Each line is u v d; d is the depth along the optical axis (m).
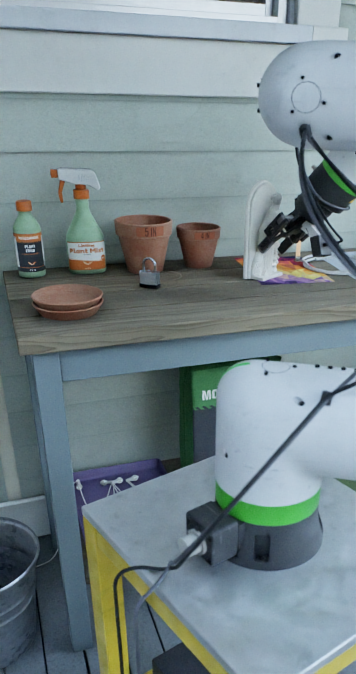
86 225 1.306
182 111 1.369
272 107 0.722
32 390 1.451
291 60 0.701
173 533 0.819
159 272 1.256
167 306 1.166
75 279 1.321
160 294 1.233
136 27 1.231
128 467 1.662
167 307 1.160
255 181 1.499
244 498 0.727
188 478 0.936
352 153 1.130
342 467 0.683
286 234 1.271
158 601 0.743
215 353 1.170
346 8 1.392
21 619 1.326
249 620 0.687
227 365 1.474
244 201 1.517
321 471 0.698
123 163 1.376
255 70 1.367
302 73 0.695
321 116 0.711
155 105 1.345
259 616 0.693
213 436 1.548
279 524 0.738
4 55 1.191
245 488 0.573
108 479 1.633
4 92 1.230
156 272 1.252
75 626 1.356
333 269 1.443
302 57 0.697
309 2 1.338
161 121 1.362
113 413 1.659
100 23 1.206
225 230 1.529
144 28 1.236
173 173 1.423
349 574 0.757
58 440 1.128
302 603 0.712
